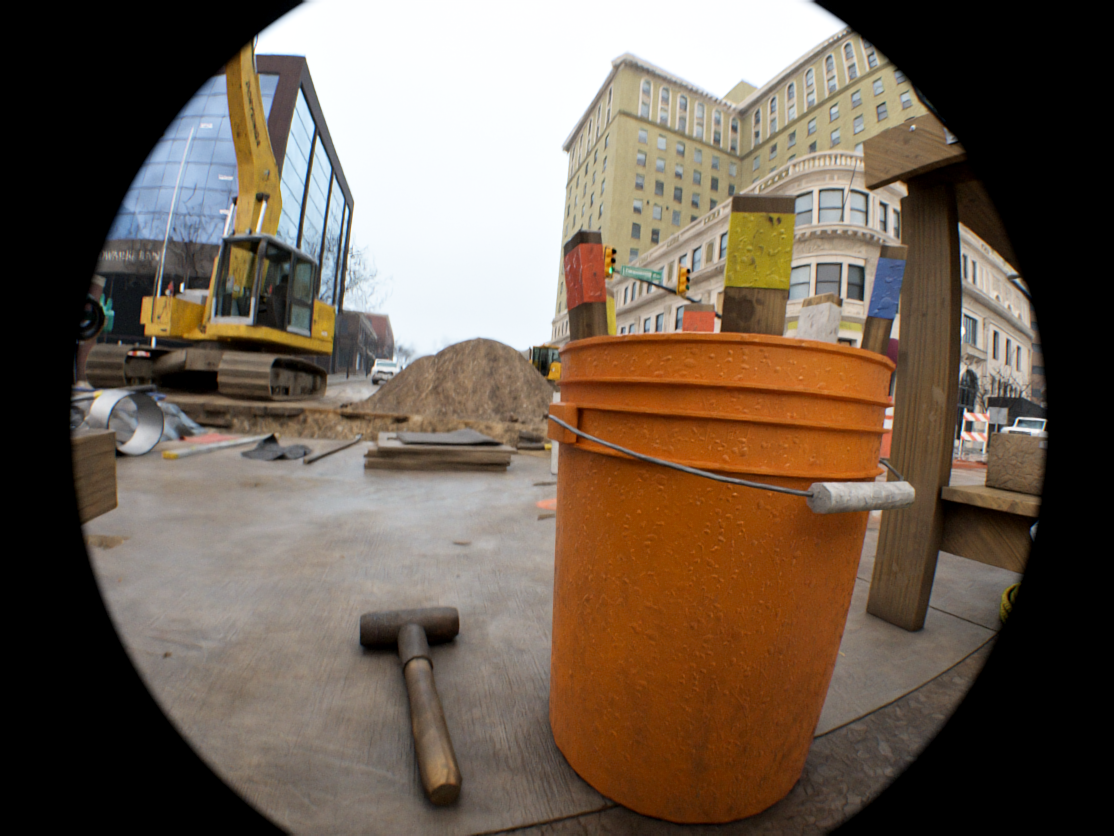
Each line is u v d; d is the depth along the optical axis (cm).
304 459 165.5
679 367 27.3
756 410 26.0
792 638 27.5
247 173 789.2
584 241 32.9
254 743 31.8
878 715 40.9
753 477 26.3
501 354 748.3
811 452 26.2
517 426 554.1
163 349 686.4
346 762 32.2
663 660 28.6
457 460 182.0
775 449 26.1
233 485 120.1
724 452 26.6
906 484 26.1
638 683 29.6
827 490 23.1
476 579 73.9
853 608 69.6
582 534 33.3
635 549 29.5
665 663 28.6
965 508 57.7
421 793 30.4
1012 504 47.9
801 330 45.2
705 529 27.2
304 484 131.8
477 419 596.4
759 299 25.7
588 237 33.0
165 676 36.6
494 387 682.1
